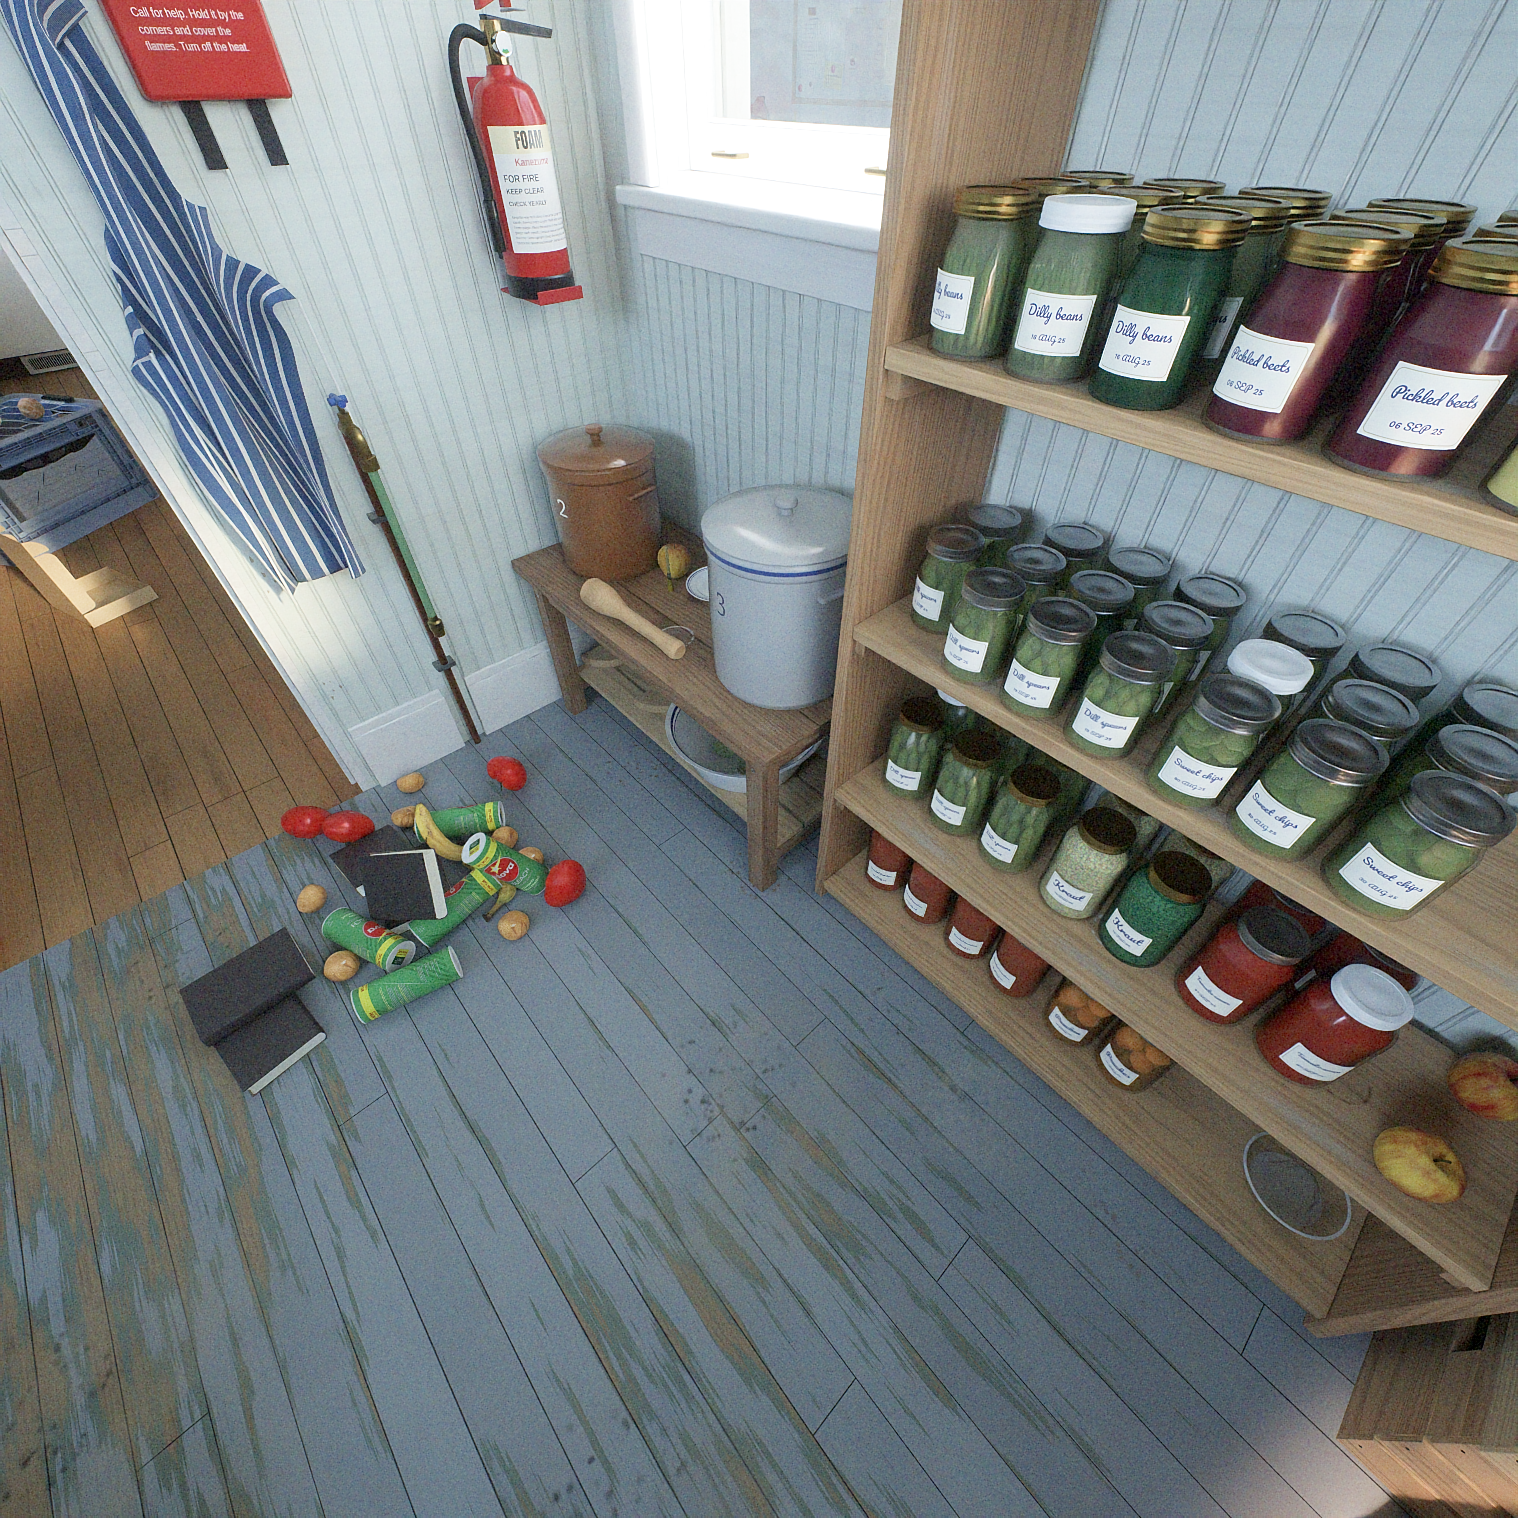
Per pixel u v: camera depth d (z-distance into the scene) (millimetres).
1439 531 462
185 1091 1183
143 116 904
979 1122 1149
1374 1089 856
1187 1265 1013
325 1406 906
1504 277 396
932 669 889
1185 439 547
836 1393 915
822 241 984
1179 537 861
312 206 1059
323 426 1219
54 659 2040
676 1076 1201
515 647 1743
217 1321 967
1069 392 606
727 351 1294
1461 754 602
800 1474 863
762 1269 1009
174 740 1796
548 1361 938
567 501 1379
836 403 1162
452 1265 1012
